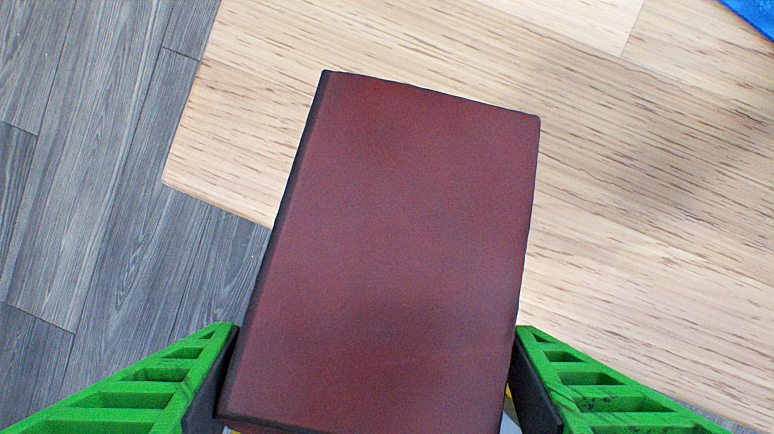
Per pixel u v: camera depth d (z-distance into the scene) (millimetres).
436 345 115
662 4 280
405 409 110
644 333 300
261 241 1210
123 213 1233
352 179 126
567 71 289
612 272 298
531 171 130
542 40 288
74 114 1219
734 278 292
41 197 1248
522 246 124
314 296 116
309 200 124
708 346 297
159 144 1208
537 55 289
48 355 1291
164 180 317
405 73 297
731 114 283
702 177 288
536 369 113
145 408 102
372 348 114
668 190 290
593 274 299
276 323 114
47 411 94
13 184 1251
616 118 289
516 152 132
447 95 136
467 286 120
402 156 129
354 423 109
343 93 134
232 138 310
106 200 1234
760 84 280
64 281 1266
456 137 132
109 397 102
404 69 297
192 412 97
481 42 291
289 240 120
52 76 1214
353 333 114
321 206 123
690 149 287
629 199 293
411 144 130
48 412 94
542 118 293
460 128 133
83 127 1220
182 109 1194
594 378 112
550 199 297
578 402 103
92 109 1213
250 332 113
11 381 1309
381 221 123
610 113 289
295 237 121
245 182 312
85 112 1216
